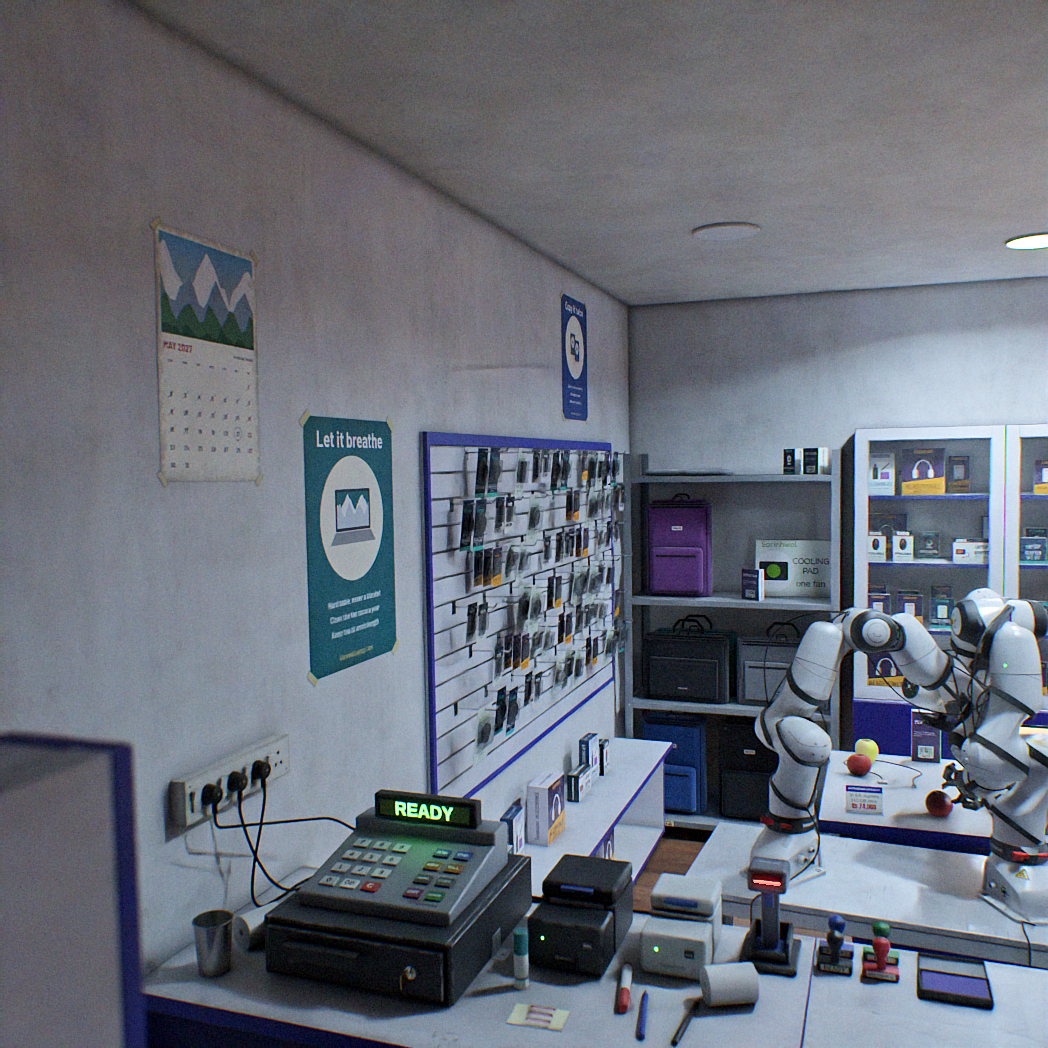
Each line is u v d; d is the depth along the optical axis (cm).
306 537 221.1
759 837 250.1
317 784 226.2
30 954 32.2
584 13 175.3
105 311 163.5
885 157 261.6
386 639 257.1
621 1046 149.6
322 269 226.8
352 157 239.3
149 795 174.1
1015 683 227.4
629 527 468.5
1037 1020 154.7
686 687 469.8
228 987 168.5
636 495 505.4
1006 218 330.3
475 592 311.4
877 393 463.1
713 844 267.1
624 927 182.1
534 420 366.1
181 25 177.5
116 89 165.5
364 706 246.6
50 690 153.2
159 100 175.4
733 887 239.9
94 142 161.0
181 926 182.3
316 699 225.5
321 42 185.5
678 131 238.5
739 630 492.1
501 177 274.1
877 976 167.3
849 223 333.7
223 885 193.9
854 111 226.7
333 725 232.6
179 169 180.5
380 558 253.7
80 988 34.2
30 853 32.1
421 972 161.1
